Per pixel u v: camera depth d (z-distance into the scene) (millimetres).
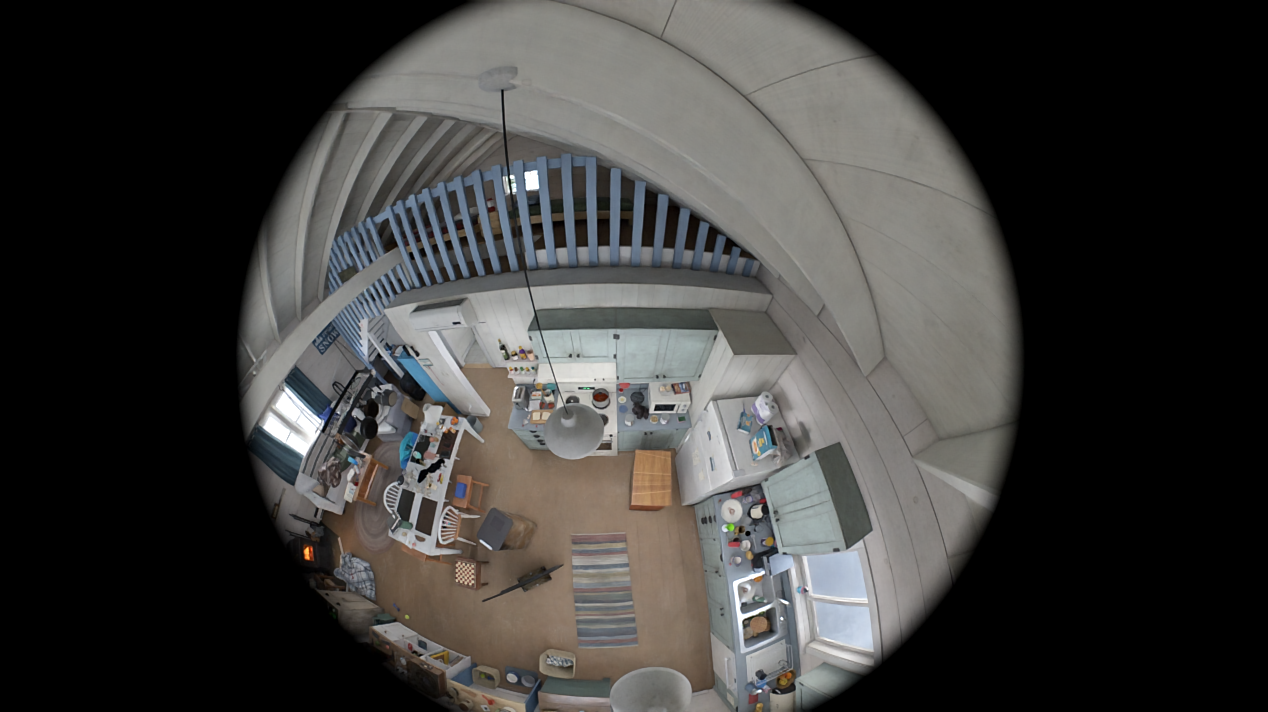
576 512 2503
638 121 247
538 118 527
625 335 1836
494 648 939
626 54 146
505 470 2790
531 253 1876
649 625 1460
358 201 1239
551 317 1861
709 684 740
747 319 1965
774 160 279
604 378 2042
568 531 2307
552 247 1862
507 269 2209
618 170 1401
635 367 2148
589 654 1128
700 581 1861
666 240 2235
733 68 135
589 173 1401
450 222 1469
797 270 1108
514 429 2492
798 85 100
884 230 218
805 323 1528
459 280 1948
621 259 2055
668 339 1904
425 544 1302
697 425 2258
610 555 2124
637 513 2547
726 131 251
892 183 118
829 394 1269
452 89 306
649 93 206
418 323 1637
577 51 134
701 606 1610
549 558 2015
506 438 3159
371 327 2447
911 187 91
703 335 1880
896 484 586
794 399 1674
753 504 1848
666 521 2471
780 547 1155
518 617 1358
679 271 2085
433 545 1355
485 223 1571
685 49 131
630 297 1932
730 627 1028
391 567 1198
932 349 266
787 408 1763
